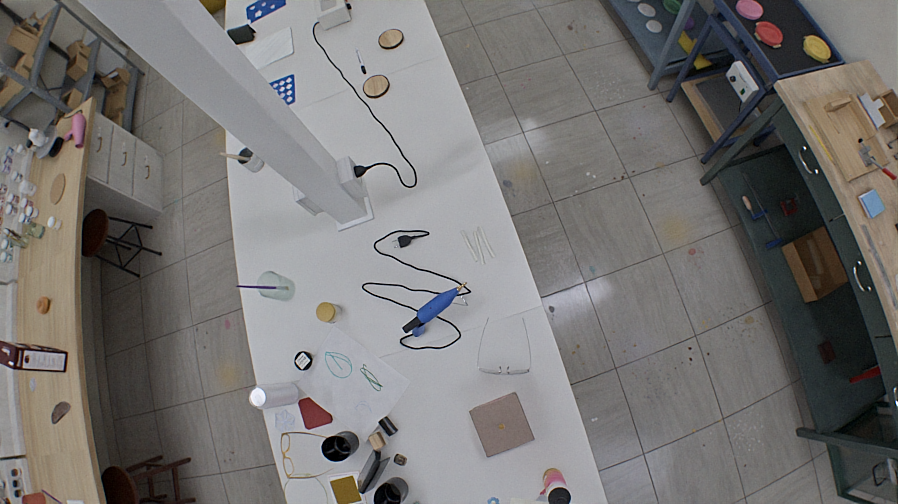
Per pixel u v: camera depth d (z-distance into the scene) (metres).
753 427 1.661
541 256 2.032
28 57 1.708
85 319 2.168
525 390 1.037
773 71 1.268
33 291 1.557
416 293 1.142
